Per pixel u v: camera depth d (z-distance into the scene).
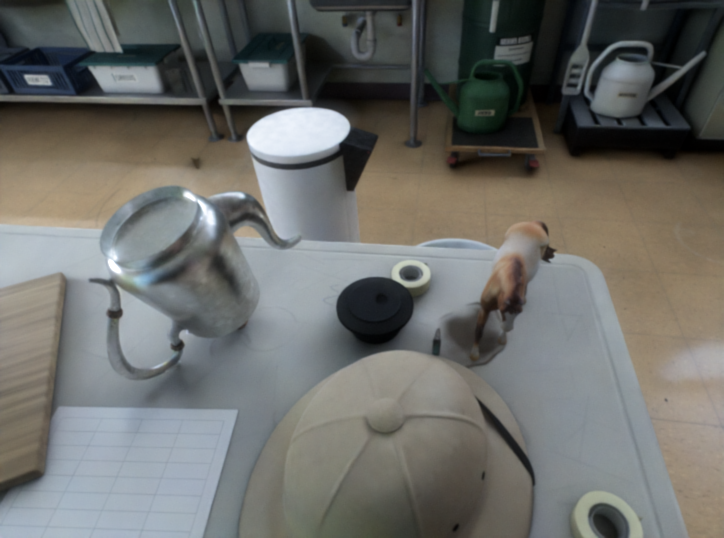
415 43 2.035
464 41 2.214
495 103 2.078
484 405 0.459
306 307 0.617
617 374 0.519
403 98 2.813
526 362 0.537
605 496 0.408
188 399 0.522
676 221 1.845
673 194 1.978
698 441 1.193
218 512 0.432
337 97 2.873
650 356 1.388
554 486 0.434
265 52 2.346
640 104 2.115
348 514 0.316
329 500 0.321
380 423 0.341
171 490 0.448
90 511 0.437
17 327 0.593
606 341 0.554
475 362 0.540
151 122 2.754
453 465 0.335
